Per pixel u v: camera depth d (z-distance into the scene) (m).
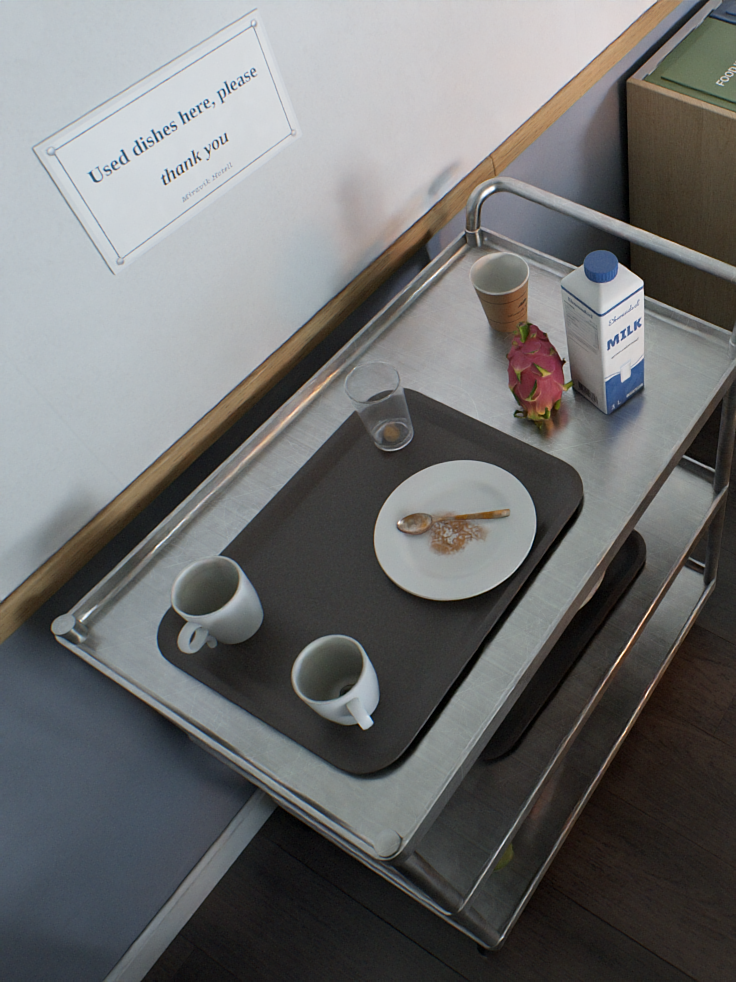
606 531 1.107
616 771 1.775
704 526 1.507
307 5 1.032
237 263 1.100
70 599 1.090
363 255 1.299
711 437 2.243
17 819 1.164
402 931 1.610
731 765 1.786
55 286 0.906
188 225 1.015
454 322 1.302
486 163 1.455
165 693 0.983
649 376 1.250
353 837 0.882
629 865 1.678
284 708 0.967
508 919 1.490
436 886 1.031
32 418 0.945
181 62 0.921
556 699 1.345
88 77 0.848
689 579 1.852
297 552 1.080
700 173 1.800
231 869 1.664
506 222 1.600
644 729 1.824
